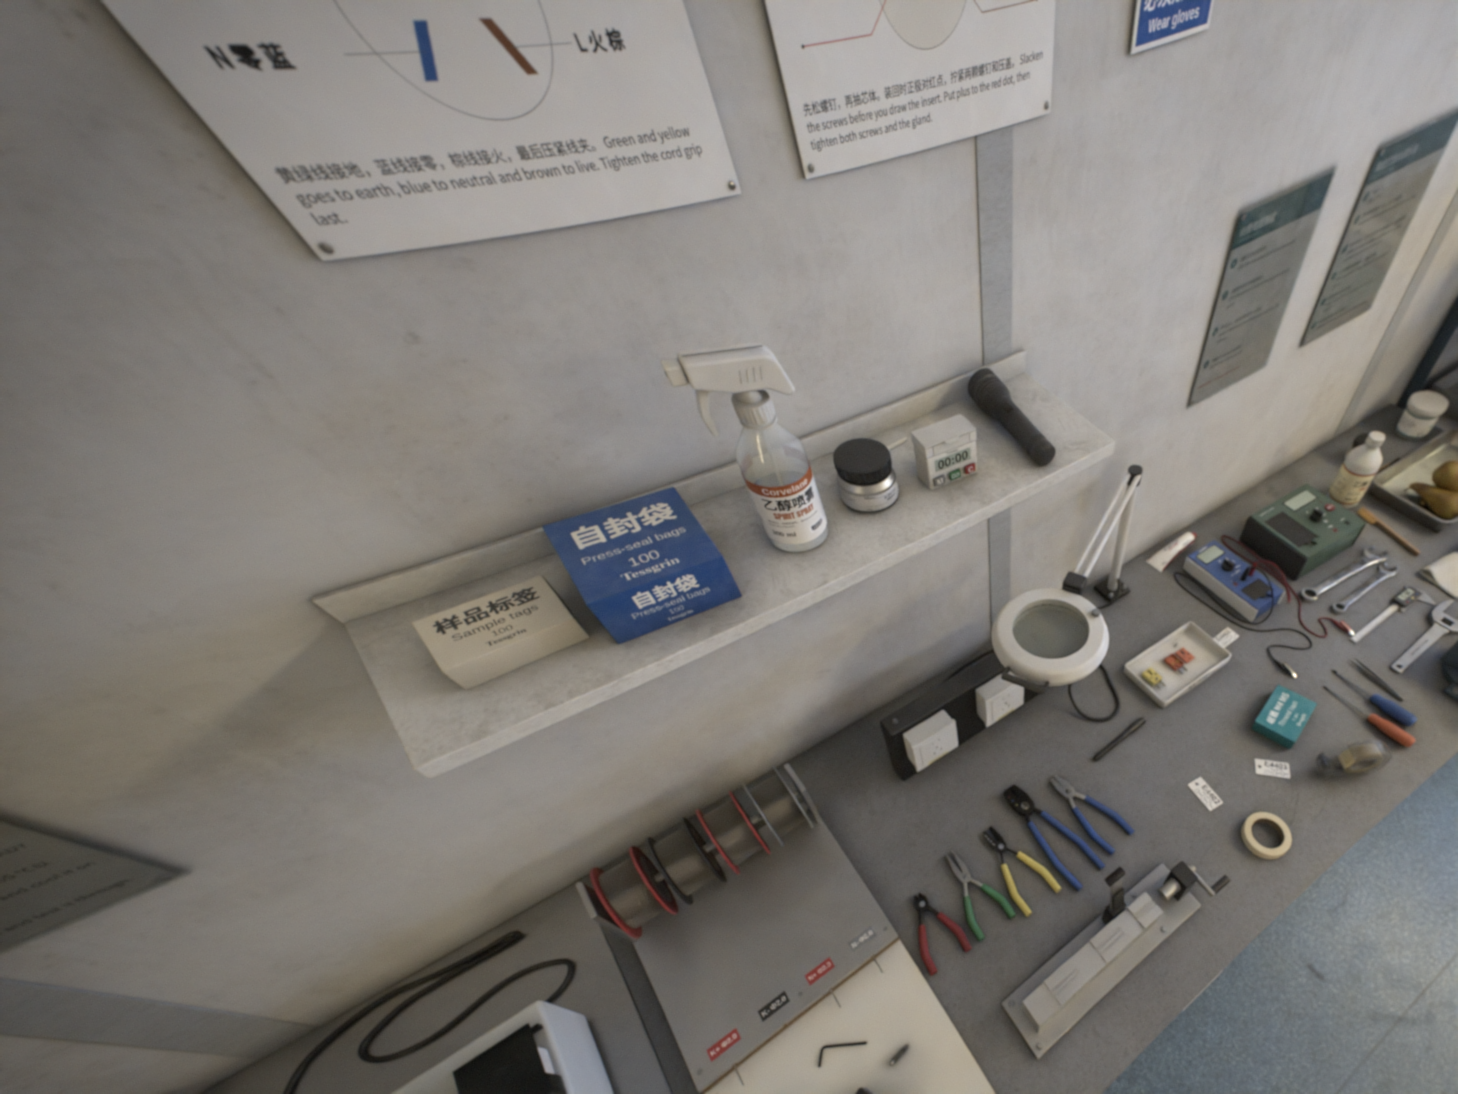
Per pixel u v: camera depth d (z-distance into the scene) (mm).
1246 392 1452
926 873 1163
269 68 493
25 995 792
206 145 501
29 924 746
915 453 834
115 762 692
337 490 639
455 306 604
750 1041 1003
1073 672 1027
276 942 909
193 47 477
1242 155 1028
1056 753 1305
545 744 931
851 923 1093
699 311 703
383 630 698
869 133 697
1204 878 1177
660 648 698
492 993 1056
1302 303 1370
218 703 700
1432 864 2111
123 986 843
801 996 1035
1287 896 1166
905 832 1204
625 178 610
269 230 533
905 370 885
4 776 660
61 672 631
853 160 702
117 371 540
